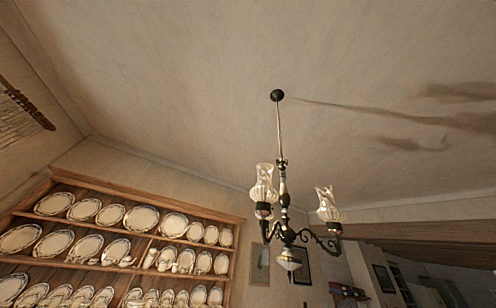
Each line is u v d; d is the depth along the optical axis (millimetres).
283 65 899
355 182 1987
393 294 3028
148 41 906
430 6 616
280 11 700
